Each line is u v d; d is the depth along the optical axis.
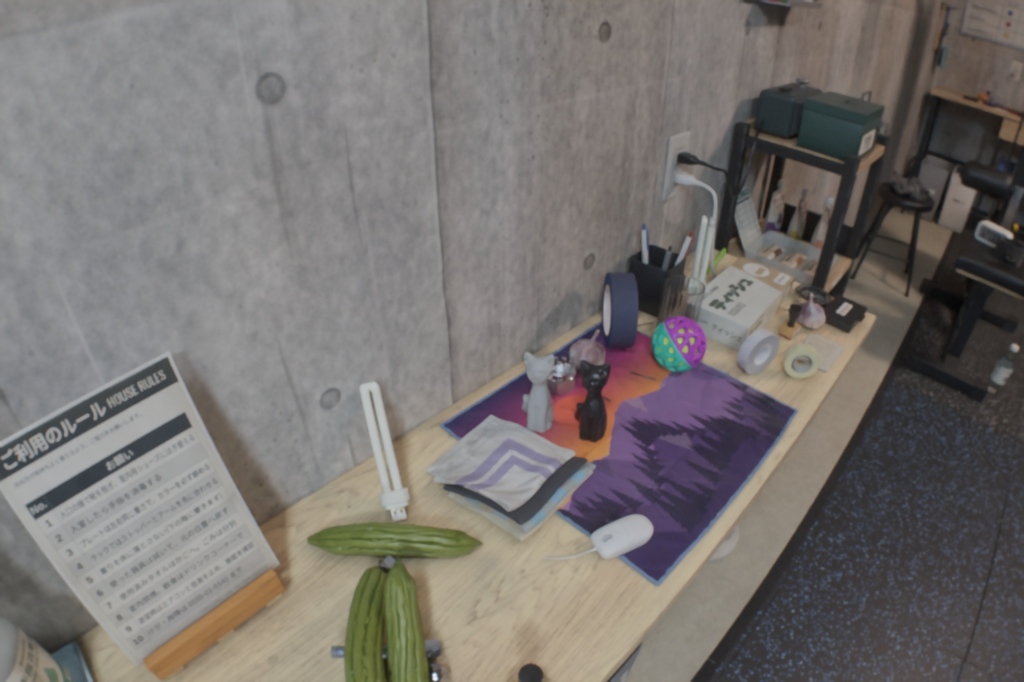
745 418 0.796
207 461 0.495
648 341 0.945
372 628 0.478
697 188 1.114
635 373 0.872
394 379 0.715
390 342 0.684
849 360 0.926
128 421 0.436
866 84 1.826
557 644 0.532
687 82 0.927
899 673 1.091
